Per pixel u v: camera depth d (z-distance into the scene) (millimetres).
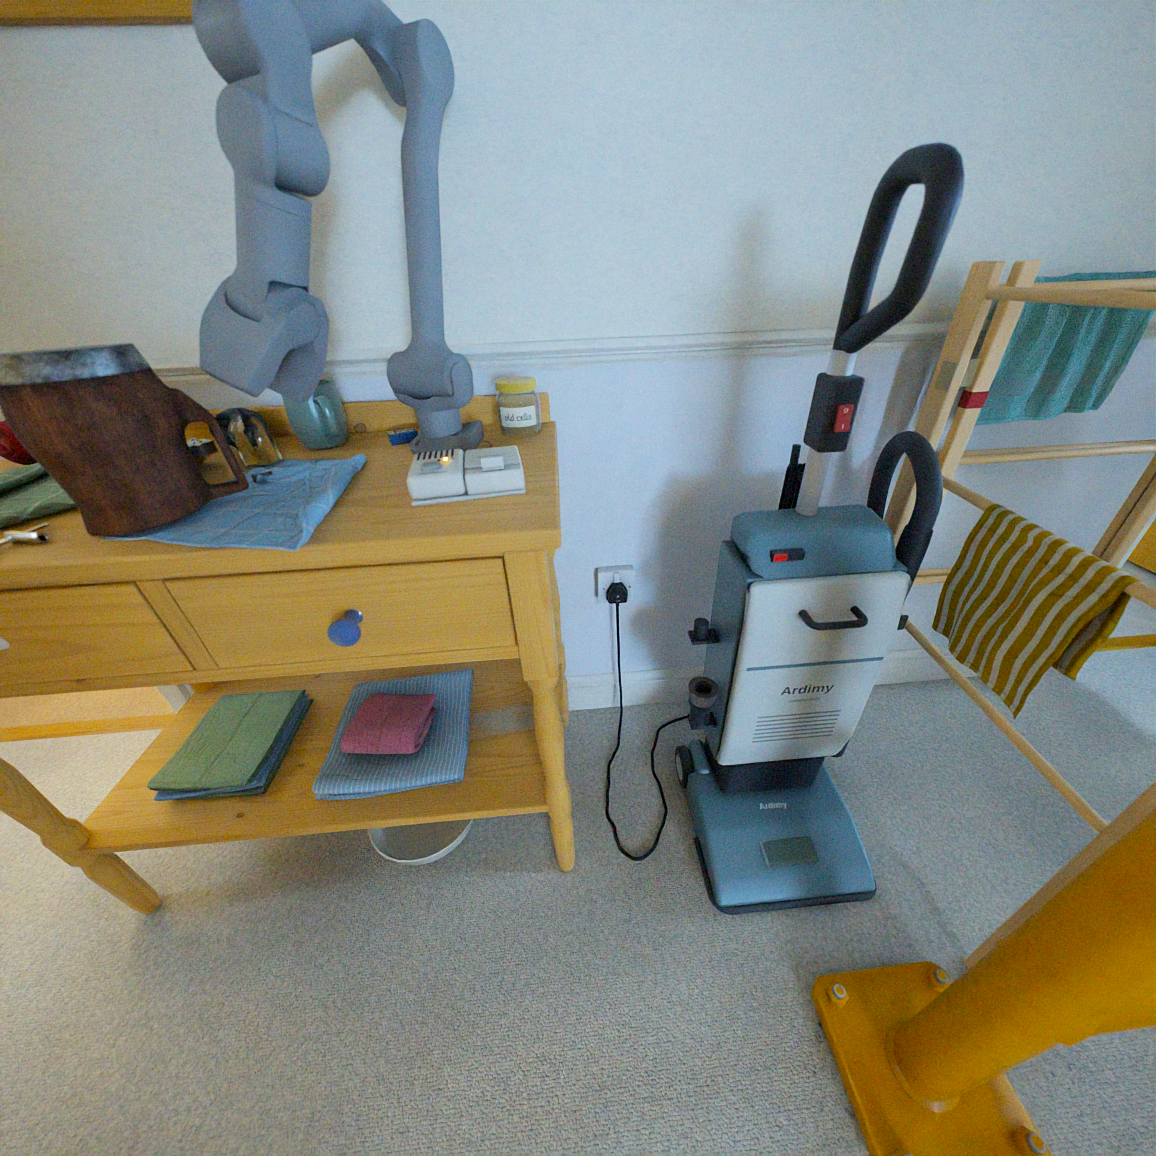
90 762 1210
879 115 676
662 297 780
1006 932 720
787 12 613
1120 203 759
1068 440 983
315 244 706
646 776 1125
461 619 572
